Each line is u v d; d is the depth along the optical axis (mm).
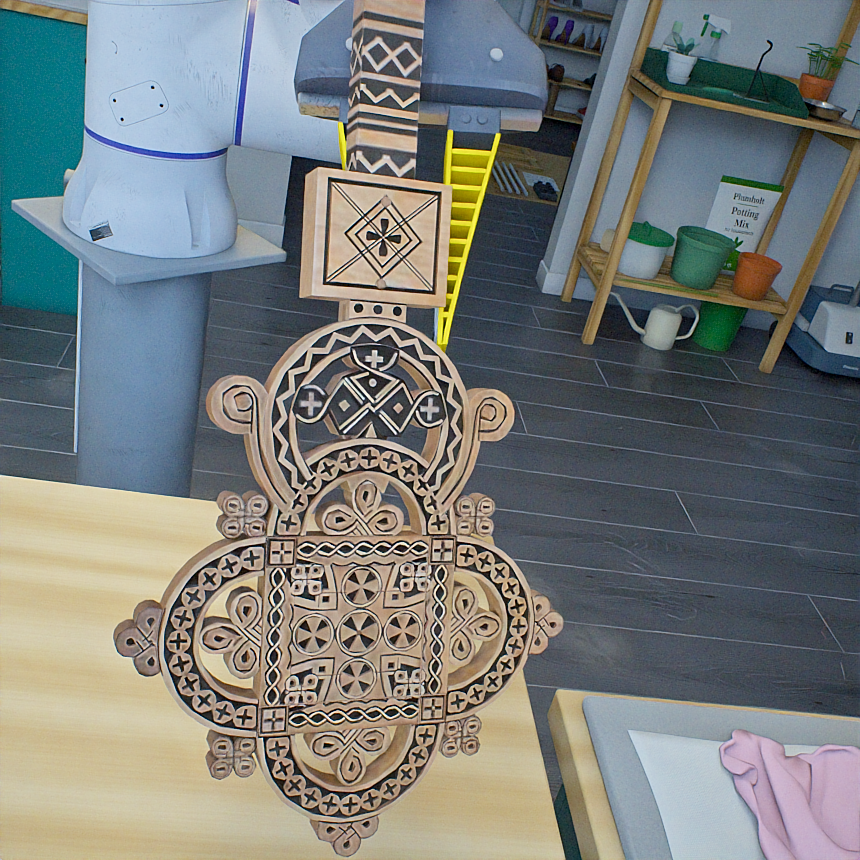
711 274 3243
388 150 375
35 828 483
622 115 3258
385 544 388
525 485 2413
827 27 3221
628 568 2194
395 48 372
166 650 361
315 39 410
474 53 410
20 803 493
